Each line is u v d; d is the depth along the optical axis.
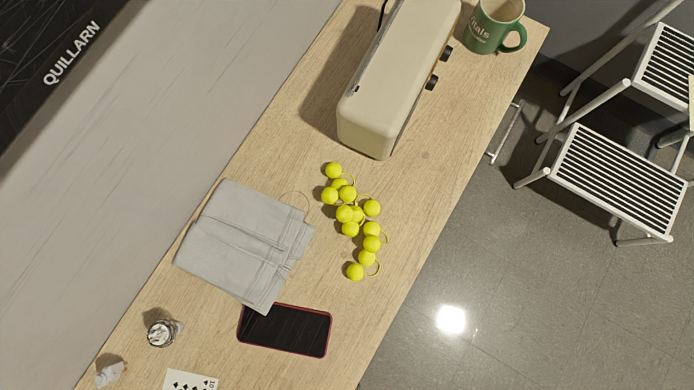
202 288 0.601
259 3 0.482
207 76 0.465
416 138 0.657
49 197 0.342
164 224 0.564
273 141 0.656
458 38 0.701
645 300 1.172
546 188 1.253
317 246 0.616
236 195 0.622
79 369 0.558
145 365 0.575
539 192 1.250
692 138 1.211
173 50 0.388
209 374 0.573
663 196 1.022
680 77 0.861
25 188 0.314
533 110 1.315
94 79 0.320
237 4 0.443
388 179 0.641
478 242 1.213
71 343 0.501
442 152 0.652
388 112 0.512
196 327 0.588
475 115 0.667
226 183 0.625
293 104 0.671
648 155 1.279
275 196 0.634
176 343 0.583
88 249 0.432
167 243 0.605
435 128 0.661
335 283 0.603
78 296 0.462
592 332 1.152
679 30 0.936
